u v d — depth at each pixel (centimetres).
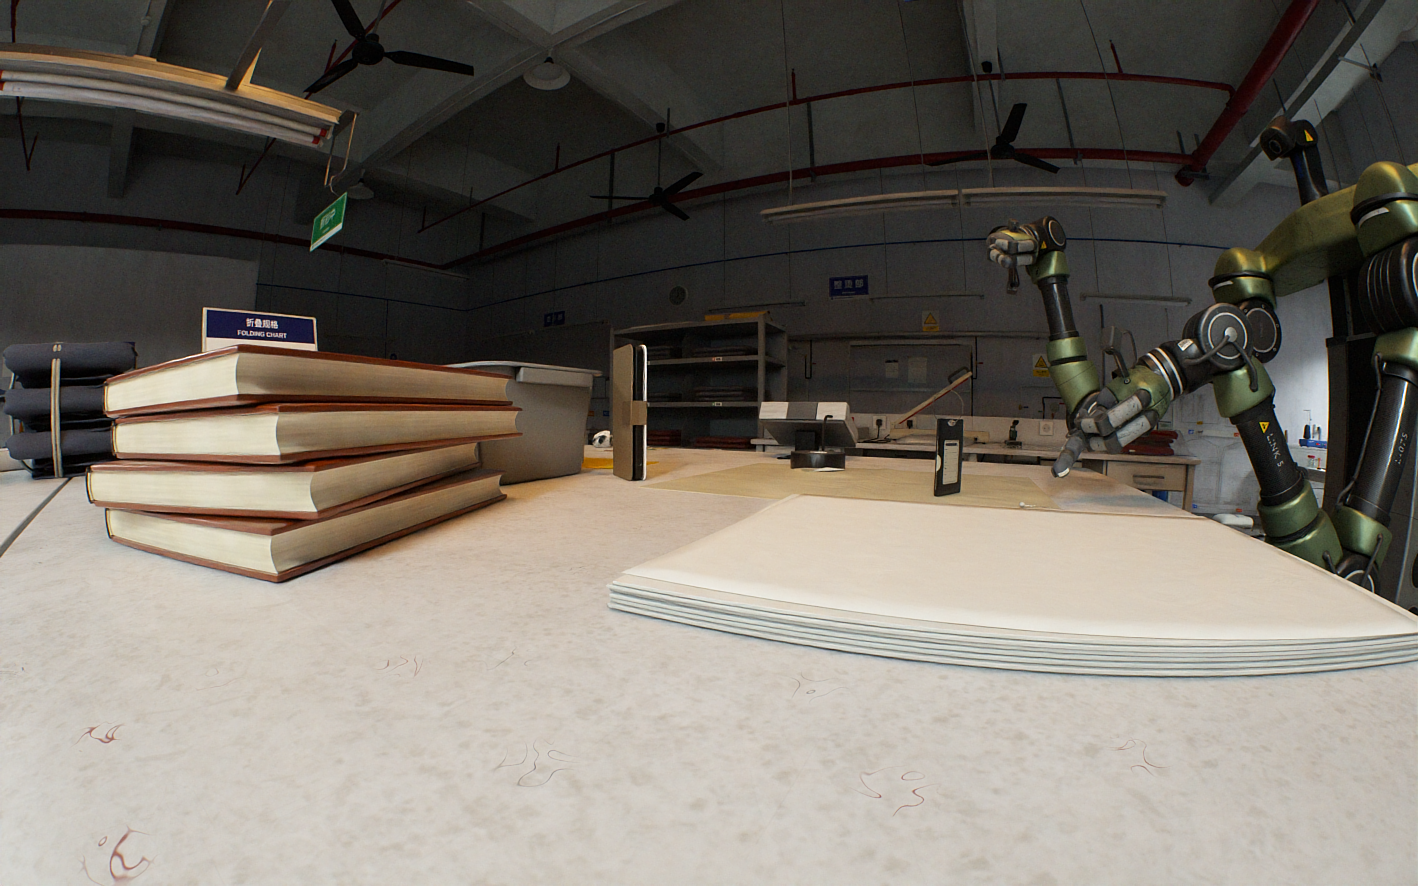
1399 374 22.5
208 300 359.8
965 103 443.7
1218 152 310.5
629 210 637.8
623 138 630.4
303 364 23.0
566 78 348.4
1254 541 21.0
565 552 29.8
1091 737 10.1
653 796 9.8
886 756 10.9
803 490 55.7
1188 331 40.9
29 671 6.8
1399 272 19.6
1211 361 37.3
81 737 6.0
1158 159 337.9
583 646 17.3
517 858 7.6
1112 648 12.7
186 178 433.0
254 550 20.4
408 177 542.6
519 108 531.1
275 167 510.6
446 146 581.5
